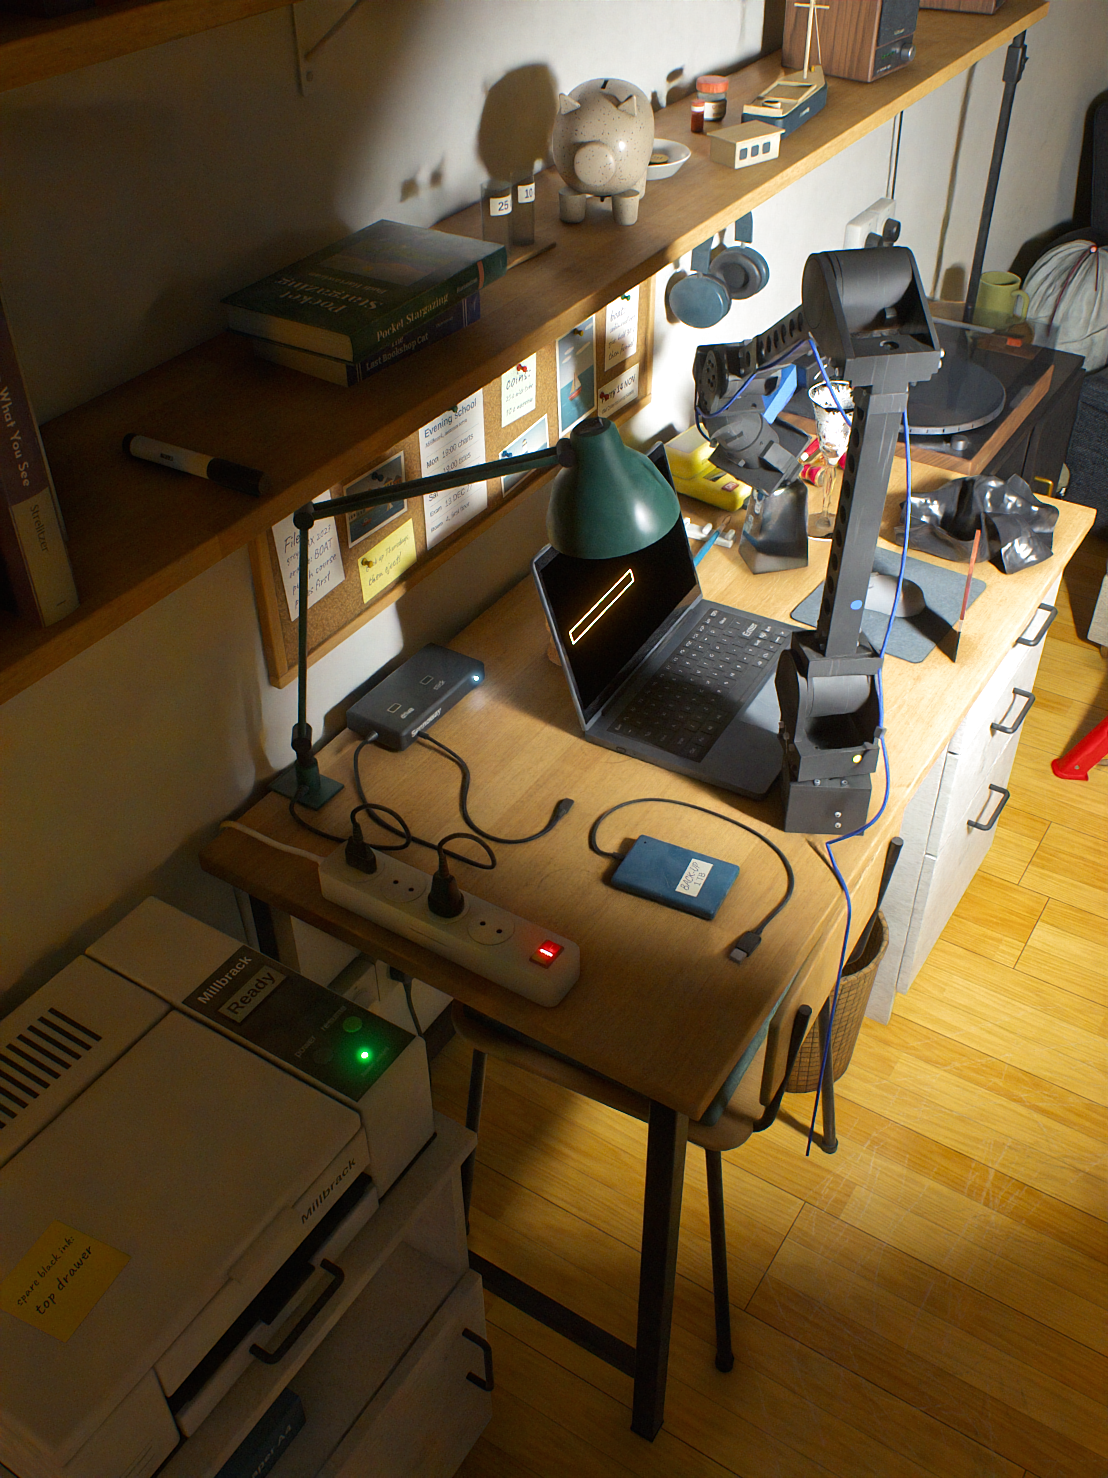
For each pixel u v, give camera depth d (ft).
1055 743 9.050
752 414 5.551
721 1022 4.253
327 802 5.041
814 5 5.793
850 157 7.921
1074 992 7.456
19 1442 3.311
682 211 4.986
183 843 4.903
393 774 5.156
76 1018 4.165
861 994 6.560
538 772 5.156
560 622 5.076
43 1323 3.431
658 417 6.959
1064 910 7.915
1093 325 10.630
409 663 5.509
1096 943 7.721
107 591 3.132
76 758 4.315
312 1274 3.947
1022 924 7.836
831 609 4.477
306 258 4.157
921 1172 6.623
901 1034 7.252
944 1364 5.909
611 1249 6.333
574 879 4.728
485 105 4.942
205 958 4.342
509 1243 6.361
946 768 6.181
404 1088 4.076
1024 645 6.570
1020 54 8.228
